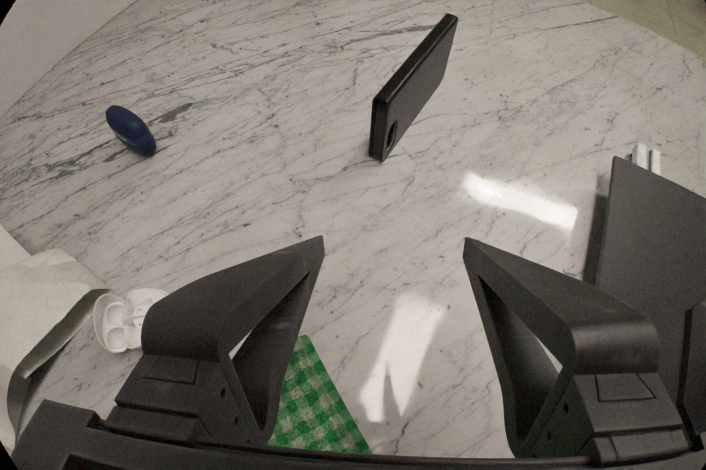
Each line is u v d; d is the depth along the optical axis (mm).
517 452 93
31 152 387
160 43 481
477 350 297
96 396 270
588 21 540
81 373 277
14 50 391
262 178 374
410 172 382
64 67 461
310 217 353
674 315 276
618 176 343
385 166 385
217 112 417
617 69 483
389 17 515
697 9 2134
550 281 91
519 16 533
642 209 325
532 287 88
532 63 476
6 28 360
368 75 452
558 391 72
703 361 248
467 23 515
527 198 370
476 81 453
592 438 58
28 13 384
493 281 111
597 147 408
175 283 318
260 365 107
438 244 343
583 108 438
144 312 285
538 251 342
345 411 270
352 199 364
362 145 398
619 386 64
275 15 513
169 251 332
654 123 434
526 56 483
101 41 488
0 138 399
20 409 256
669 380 251
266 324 117
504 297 102
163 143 394
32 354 259
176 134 400
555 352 74
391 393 281
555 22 531
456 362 293
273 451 62
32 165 378
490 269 113
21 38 393
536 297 83
